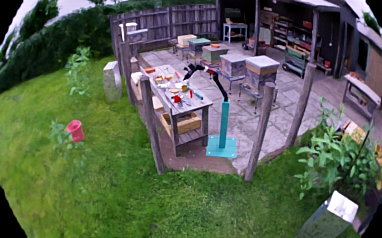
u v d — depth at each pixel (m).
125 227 1.900
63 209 1.910
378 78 3.420
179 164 2.780
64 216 1.811
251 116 3.684
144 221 1.942
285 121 3.527
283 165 2.596
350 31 5.936
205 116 2.736
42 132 3.289
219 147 3.011
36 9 7.232
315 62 5.993
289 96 4.316
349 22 4.737
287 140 2.880
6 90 6.529
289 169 2.552
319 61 5.793
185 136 2.896
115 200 2.135
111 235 1.711
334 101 4.164
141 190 2.388
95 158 2.783
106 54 7.272
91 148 2.982
